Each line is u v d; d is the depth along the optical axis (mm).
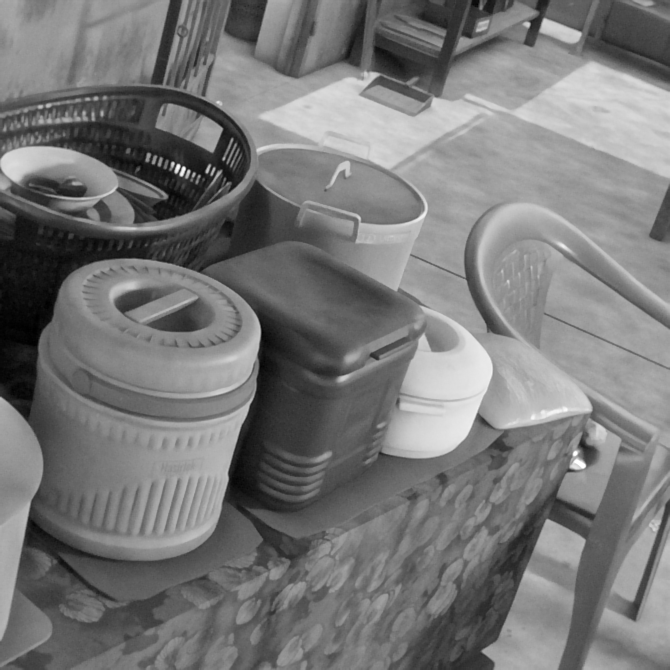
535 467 2219
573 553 3221
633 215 5334
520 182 5311
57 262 1958
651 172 5863
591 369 4080
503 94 6268
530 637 2906
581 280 4639
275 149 2390
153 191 2289
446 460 2018
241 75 5541
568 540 3263
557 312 4365
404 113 5656
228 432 1612
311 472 1764
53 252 1883
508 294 2695
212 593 1631
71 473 1587
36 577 1571
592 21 7185
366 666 2091
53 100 2260
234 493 1811
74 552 1622
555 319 4316
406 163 5160
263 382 1740
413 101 5817
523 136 5813
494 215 2637
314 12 5560
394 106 5688
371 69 6065
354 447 1848
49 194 2029
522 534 2333
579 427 2285
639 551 3300
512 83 6463
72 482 1591
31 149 2070
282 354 1714
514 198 5143
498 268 2633
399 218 2258
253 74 5590
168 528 1624
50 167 2081
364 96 5707
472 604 2317
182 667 1651
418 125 5574
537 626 2945
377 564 1935
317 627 1888
